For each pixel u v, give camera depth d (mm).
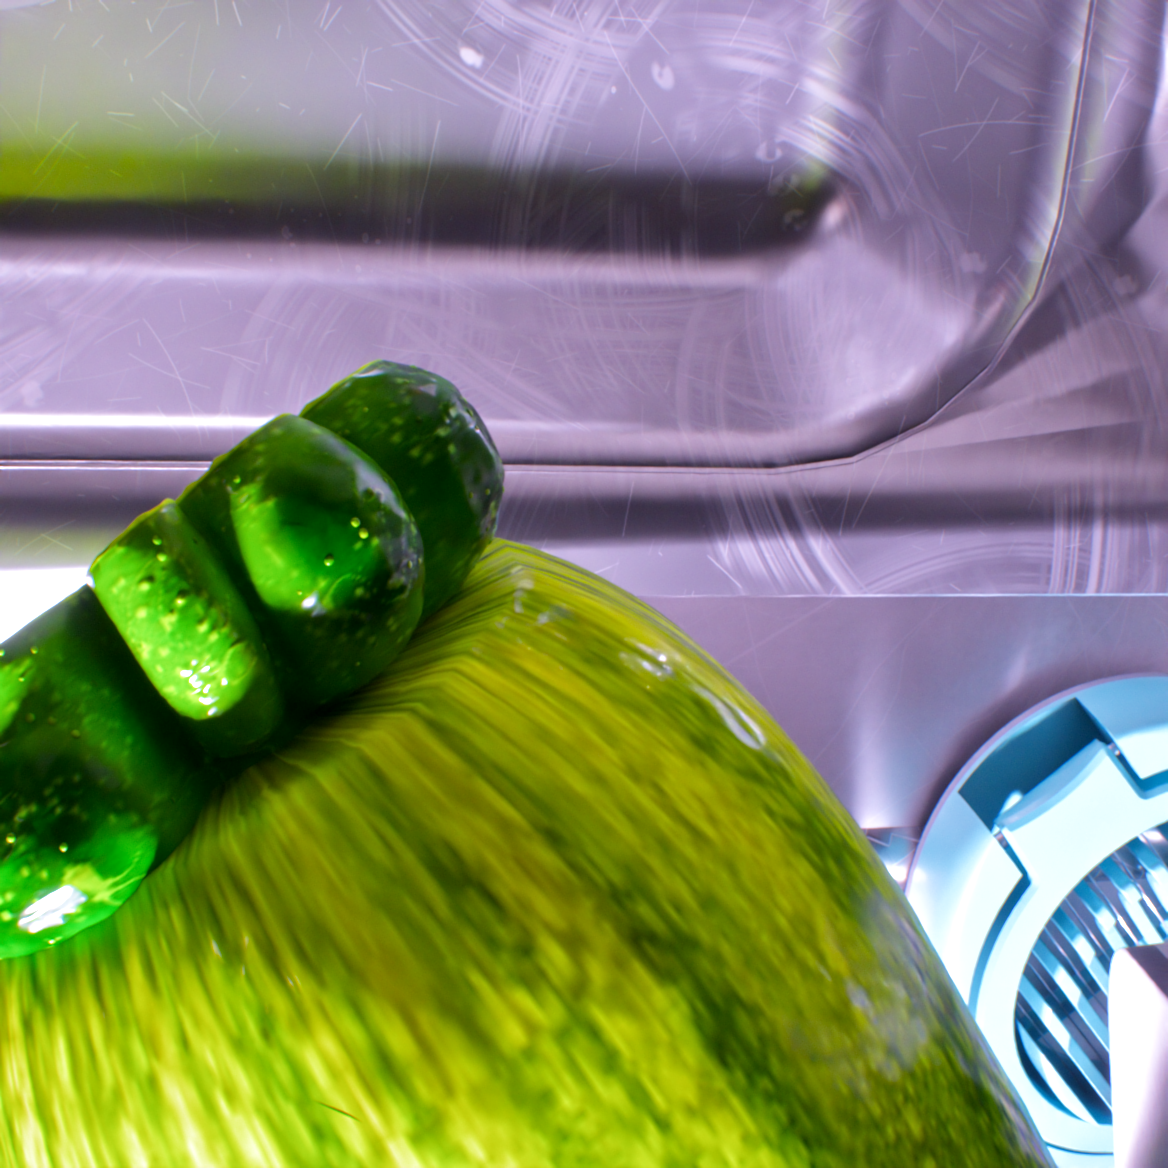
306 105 283
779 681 408
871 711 416
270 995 88
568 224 298
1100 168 281
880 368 292
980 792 421
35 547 264
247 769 98
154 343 274
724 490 284
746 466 284
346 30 281
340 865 90
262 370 275
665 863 93
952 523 294
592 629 100
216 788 98
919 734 421
